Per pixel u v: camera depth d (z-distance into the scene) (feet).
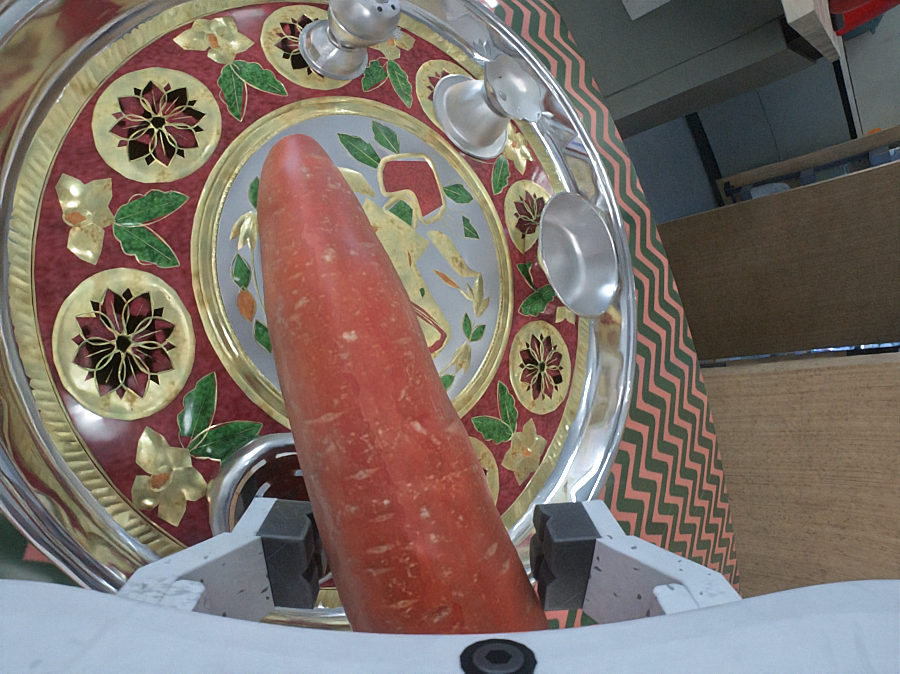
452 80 0.671
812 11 1.032
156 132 0.414
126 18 0.380
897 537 1.221
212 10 0.452
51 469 0.317
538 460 0.699
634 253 0.945
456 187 0.656
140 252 0.402
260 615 0.259
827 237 3.820
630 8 2.119
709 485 1.105
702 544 1.070
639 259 0.956
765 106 6.739
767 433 1.461
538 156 0.778
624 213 0.940
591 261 0.788
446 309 0.623
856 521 1.297
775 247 4.300
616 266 0.764
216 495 0.365
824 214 3.730
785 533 1.536
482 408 0.642
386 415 0.253
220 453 0.433
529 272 0.700
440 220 0.632
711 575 0.209
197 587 0.200
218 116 0.456
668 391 0.981
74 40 0.342
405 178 0.603
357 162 0.562
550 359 0.736
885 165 3.170
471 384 0.634
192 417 0.421
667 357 0.991
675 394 1.002
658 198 6.647
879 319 3.810
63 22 0.322
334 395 0.253
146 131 0.407
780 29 1.692
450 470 0.260
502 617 0.245
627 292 0.773
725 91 2.814
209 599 0.224
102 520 0.344
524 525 0.651
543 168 0.781
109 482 0.363
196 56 0.441
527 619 0.259
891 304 3.665
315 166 0.292
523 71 0.633
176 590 0.194
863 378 1.129
